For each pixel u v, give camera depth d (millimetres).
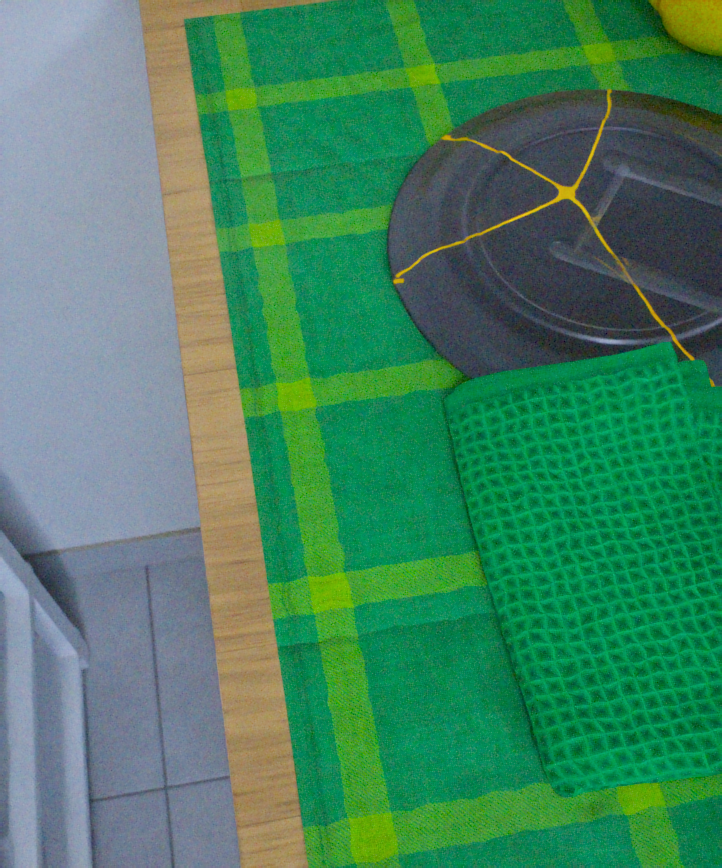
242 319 530
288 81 613
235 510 479
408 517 475
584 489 460
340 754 424
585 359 485
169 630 1384
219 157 583
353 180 574
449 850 406
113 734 1318
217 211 564
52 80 728
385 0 647
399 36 631
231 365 517
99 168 806
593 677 418
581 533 450
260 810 414
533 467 462
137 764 1299
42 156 786
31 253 874
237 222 561
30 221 842
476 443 474
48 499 1240
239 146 588
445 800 415
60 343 986
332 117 599
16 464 1159
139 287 935
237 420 502
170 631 1383
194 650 1370
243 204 566
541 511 453
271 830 411
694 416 473
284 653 444
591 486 461
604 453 466
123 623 1389
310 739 427
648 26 634
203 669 1358
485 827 410
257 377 512
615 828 409
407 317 530
